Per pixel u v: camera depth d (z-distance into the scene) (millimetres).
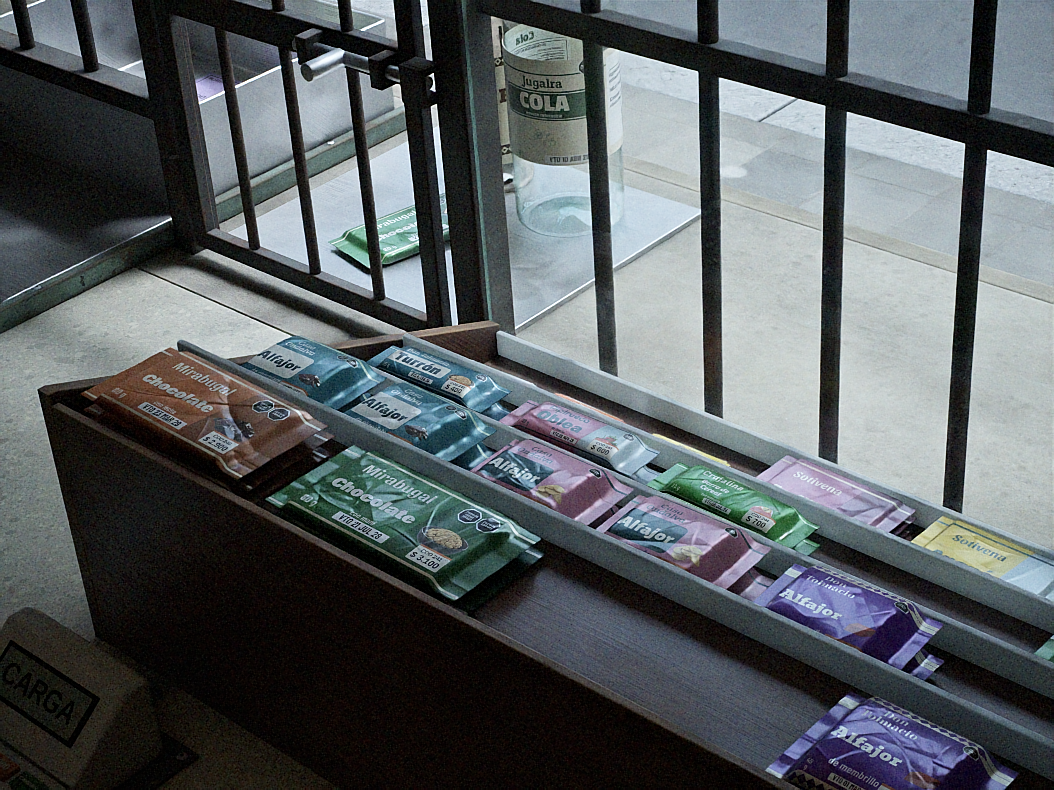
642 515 1083
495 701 989
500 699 985
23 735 1156
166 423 1134
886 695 937
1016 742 891
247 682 1167
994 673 1019
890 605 1004
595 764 954
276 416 1133
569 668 975
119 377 1193
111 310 1664
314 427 1131
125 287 1697
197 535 1126
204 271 1714
